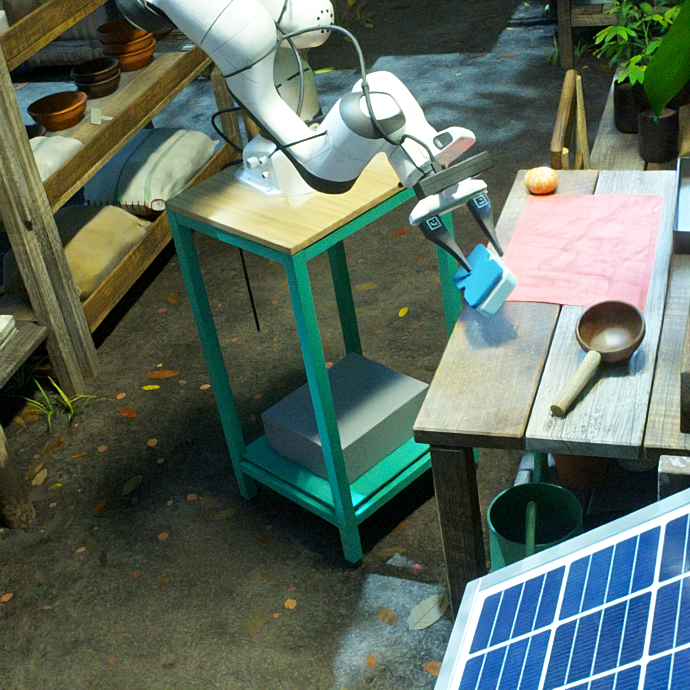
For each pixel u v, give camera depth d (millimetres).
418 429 1593
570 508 1846
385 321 3293
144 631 2424
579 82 2552
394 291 3422
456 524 1670
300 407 2581
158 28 1807
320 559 2528
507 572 1419
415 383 2591
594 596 1255
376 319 3309
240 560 2563
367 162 1781
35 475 2936
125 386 3213
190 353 3308
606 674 1139
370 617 2364
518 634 1304
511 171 3968
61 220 3470
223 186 2314
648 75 2603
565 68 4682
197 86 5154
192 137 3900
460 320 1800
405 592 2408
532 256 1924
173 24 1793
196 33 1714
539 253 1930
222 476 2821
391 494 2492
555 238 1962
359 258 3619
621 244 1914
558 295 1812
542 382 1635
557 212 2038
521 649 1278
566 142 2325
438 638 2289
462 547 1693
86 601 2525
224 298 3539
